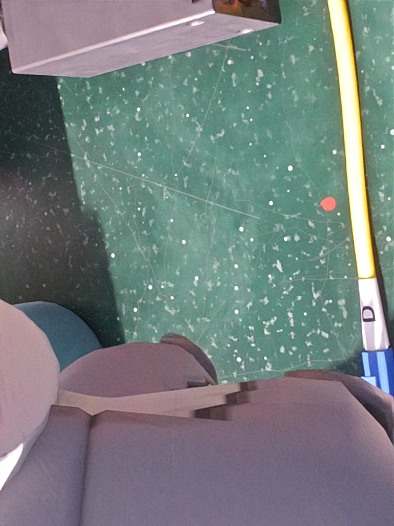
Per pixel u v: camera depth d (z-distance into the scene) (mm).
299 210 247
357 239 234
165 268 272
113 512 62
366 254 234
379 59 231
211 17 223
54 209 291
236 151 255
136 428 64
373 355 234
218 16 223
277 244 251
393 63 229
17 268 302
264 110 249
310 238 246
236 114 254
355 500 64
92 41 237
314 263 246
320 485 63
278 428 65
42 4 245
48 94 288
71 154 285
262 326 257
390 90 230
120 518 62
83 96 281
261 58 248
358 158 233
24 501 62
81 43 239
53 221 292
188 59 260
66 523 62
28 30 248
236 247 258
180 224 267
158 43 244
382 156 233
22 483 62
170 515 62
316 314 248
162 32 231
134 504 62
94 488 62
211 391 71
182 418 65
